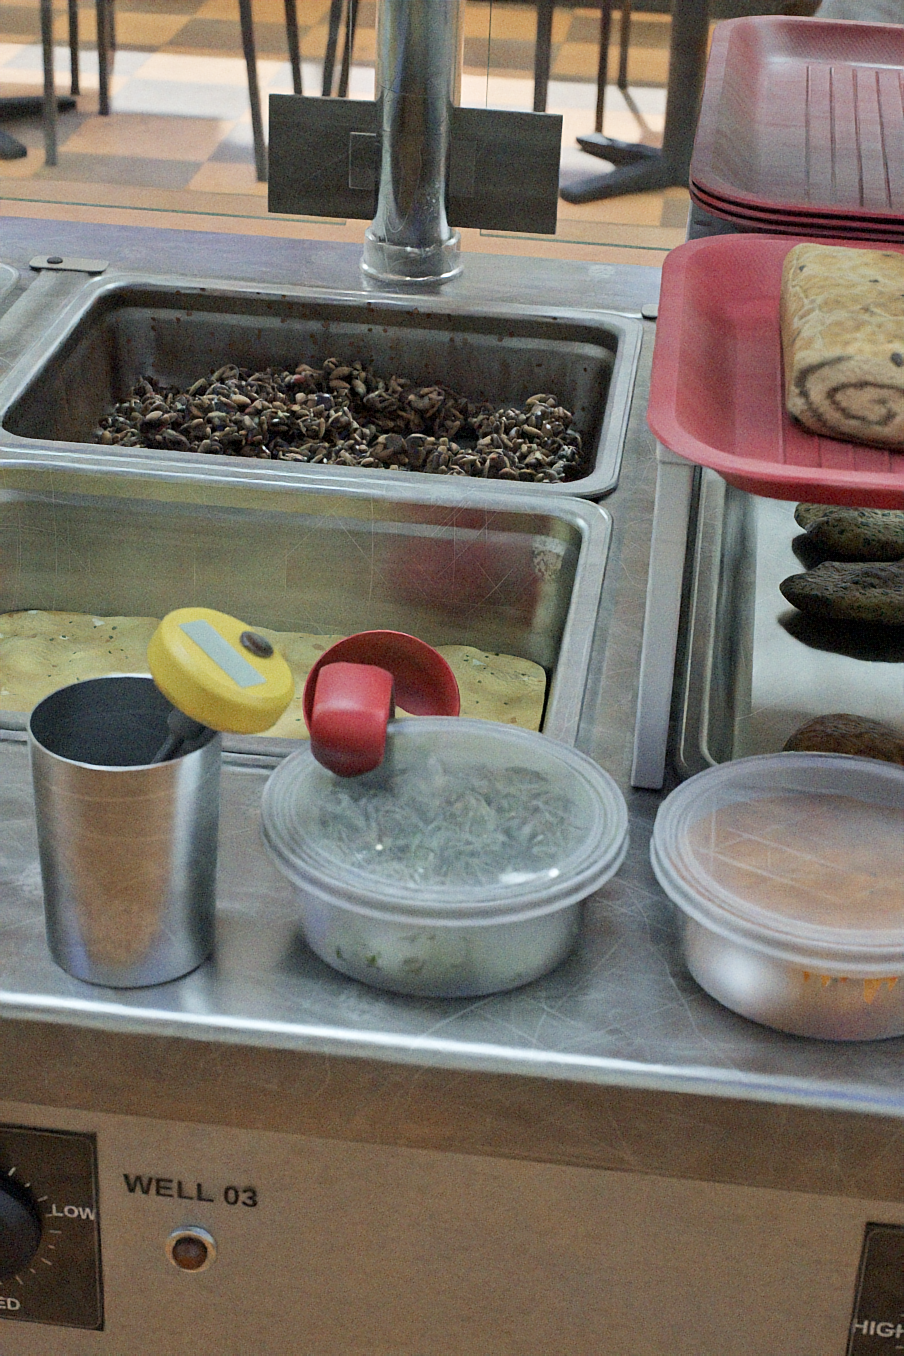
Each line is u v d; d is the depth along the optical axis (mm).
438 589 1153
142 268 1420
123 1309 884
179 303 1393
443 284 1416
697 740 939
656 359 846
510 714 1113
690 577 1070
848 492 776
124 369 1398
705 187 1007
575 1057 762
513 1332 865
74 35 5121
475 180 1396
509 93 5351
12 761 909
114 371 1392
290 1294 870
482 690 1127
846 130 1159
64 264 1416
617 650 1010
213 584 1166
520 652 1158
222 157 4816
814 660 1142
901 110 1197
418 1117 774
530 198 1397
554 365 1378
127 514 1159
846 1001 760
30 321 1333
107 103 5037
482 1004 784
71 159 4763
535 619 1149
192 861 771
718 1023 780
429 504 1139
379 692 806
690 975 803
